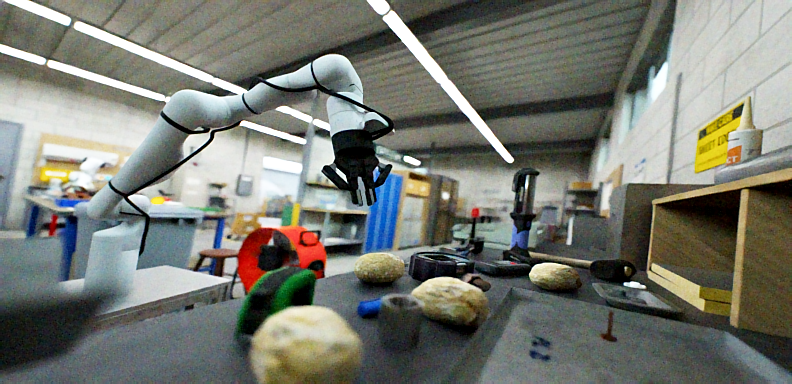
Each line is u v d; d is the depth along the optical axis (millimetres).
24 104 4029
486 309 292
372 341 252
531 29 2598
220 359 206
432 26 2533
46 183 4232
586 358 251
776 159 416
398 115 5331
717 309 424
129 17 2901
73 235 1625
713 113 1030
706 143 1045
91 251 665
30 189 4082
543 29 2603
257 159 7134
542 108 4199
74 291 72
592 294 481
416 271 485
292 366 153
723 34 1026
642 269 790
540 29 2612
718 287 441
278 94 531
